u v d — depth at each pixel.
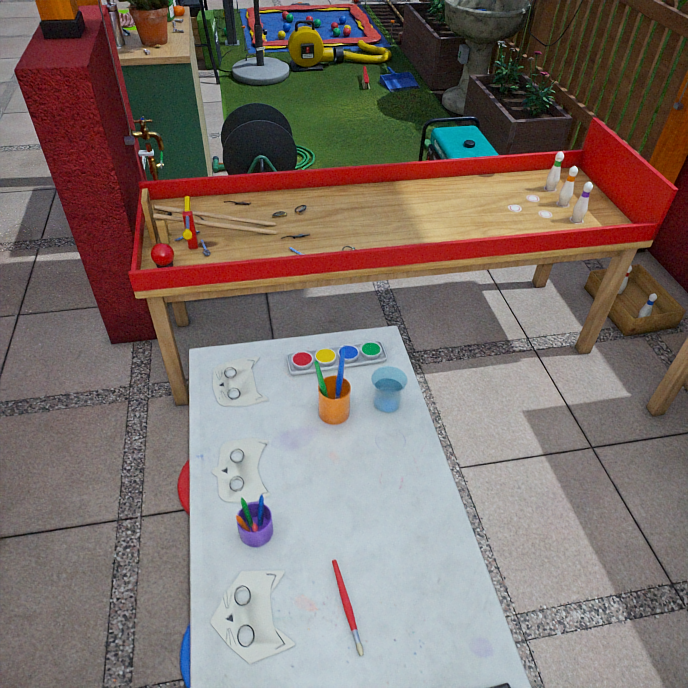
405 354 1.643
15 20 5.367
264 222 2.034
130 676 1.556
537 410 2.229
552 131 3.293
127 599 1.698
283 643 1.095
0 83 4.337
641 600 1.727
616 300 2.548
